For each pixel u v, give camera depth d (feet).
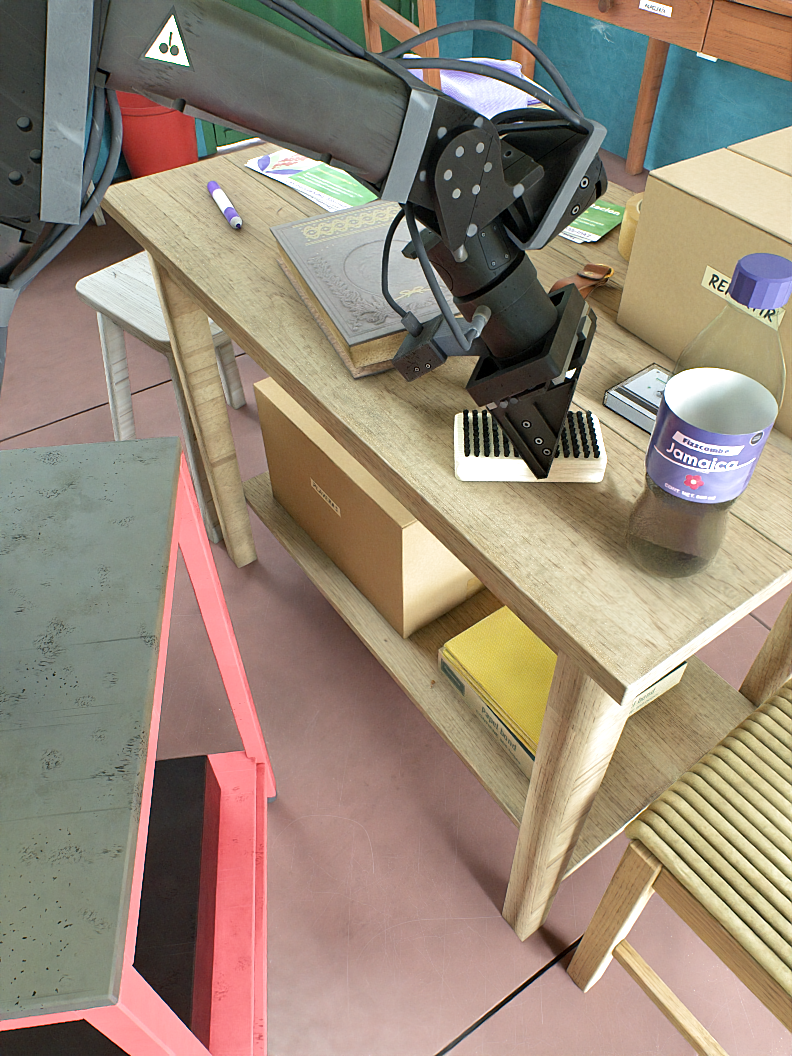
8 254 1.260
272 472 4.546
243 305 2.782
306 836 3.893
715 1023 3.331
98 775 1.612
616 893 2.681
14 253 1.265
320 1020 3.356
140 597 1.929
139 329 4.367
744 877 2.330
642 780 3.482
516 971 3.472
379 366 2.486
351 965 3.498
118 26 1.138
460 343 1.718
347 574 4.275
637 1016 3.351
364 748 4.212
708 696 3.767
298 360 2.547
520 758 3.469
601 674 1.754
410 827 3.916
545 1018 3.350
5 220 1.232
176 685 4.498
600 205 3.256
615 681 1.719
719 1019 3.341
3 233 1.235
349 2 9.618
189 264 2.987
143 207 3.324
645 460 1.746
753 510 2.055
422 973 3.472
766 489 2.108
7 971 1.368
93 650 1.824
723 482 1.621
